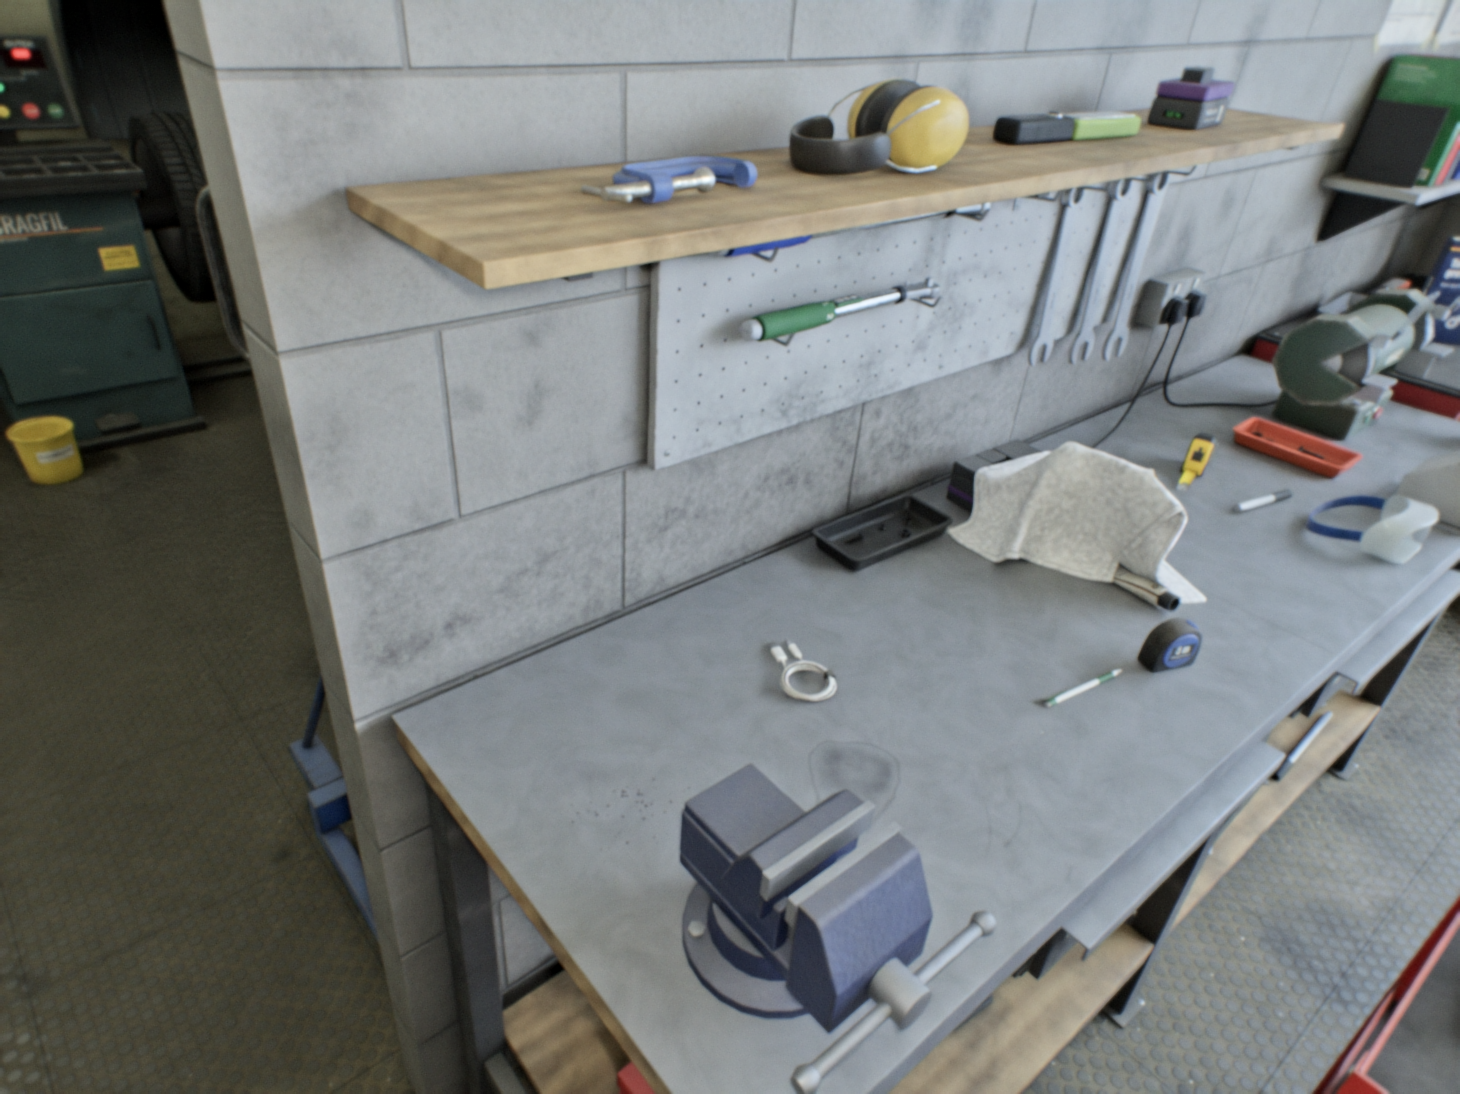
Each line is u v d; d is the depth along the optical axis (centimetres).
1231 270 210.8
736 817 85.3
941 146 100.2
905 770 109.1
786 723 114.3
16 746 222.3
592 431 112.9
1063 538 147.4
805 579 140.4
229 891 193.2
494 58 85.9
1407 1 204.1
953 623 133.6
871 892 74.9
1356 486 177.4
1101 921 105.5
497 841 97.1
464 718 111.6
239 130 75.7
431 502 102.8
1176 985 189.0
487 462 105.2
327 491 94.4
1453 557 161.0
